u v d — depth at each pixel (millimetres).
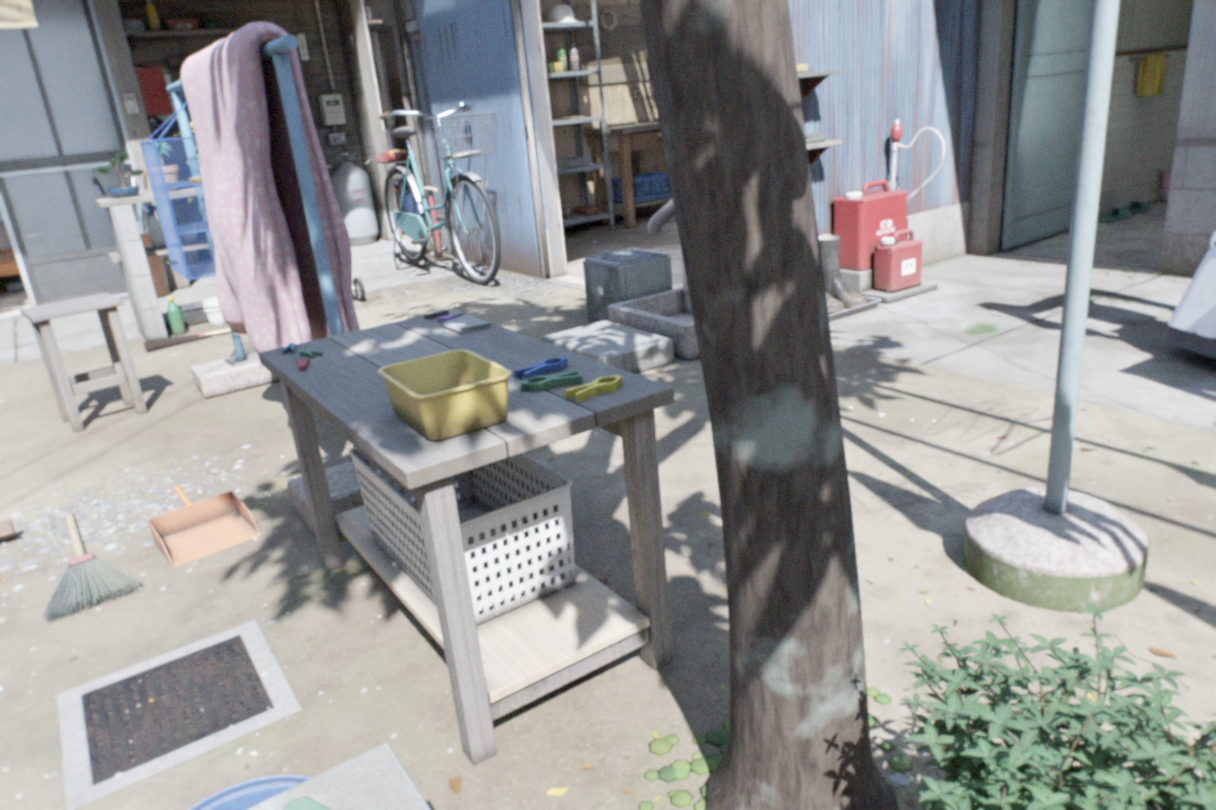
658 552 1525
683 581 1875
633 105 7225
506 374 1310
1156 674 916
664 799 1302
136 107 5647
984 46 4425
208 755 1484
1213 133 3686
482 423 1314
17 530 2438
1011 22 4386
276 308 2345
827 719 1102
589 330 3585
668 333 3433
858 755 1148
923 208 4507
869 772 1185
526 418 1350
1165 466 2184
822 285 927
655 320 3482
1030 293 3900
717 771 1296
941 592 1749
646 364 3305
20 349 4670
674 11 812
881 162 4245
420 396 1246
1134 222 5249
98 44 5487
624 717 1482
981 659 926
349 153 7264
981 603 1702
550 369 1563
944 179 4552
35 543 2347
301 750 1476
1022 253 4700
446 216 5368
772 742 1128
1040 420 2531
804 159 878
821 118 3953
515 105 4943
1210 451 2242
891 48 4101
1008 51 4427
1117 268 4200
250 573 2081
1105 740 839
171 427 3183
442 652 1707
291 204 2424
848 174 4142
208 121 2499
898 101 4216
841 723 1113
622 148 6676
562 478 1629
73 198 5591
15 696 1695
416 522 1582
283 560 2128
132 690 1676
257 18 6757
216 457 2847
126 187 4324
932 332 3463
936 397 2781
